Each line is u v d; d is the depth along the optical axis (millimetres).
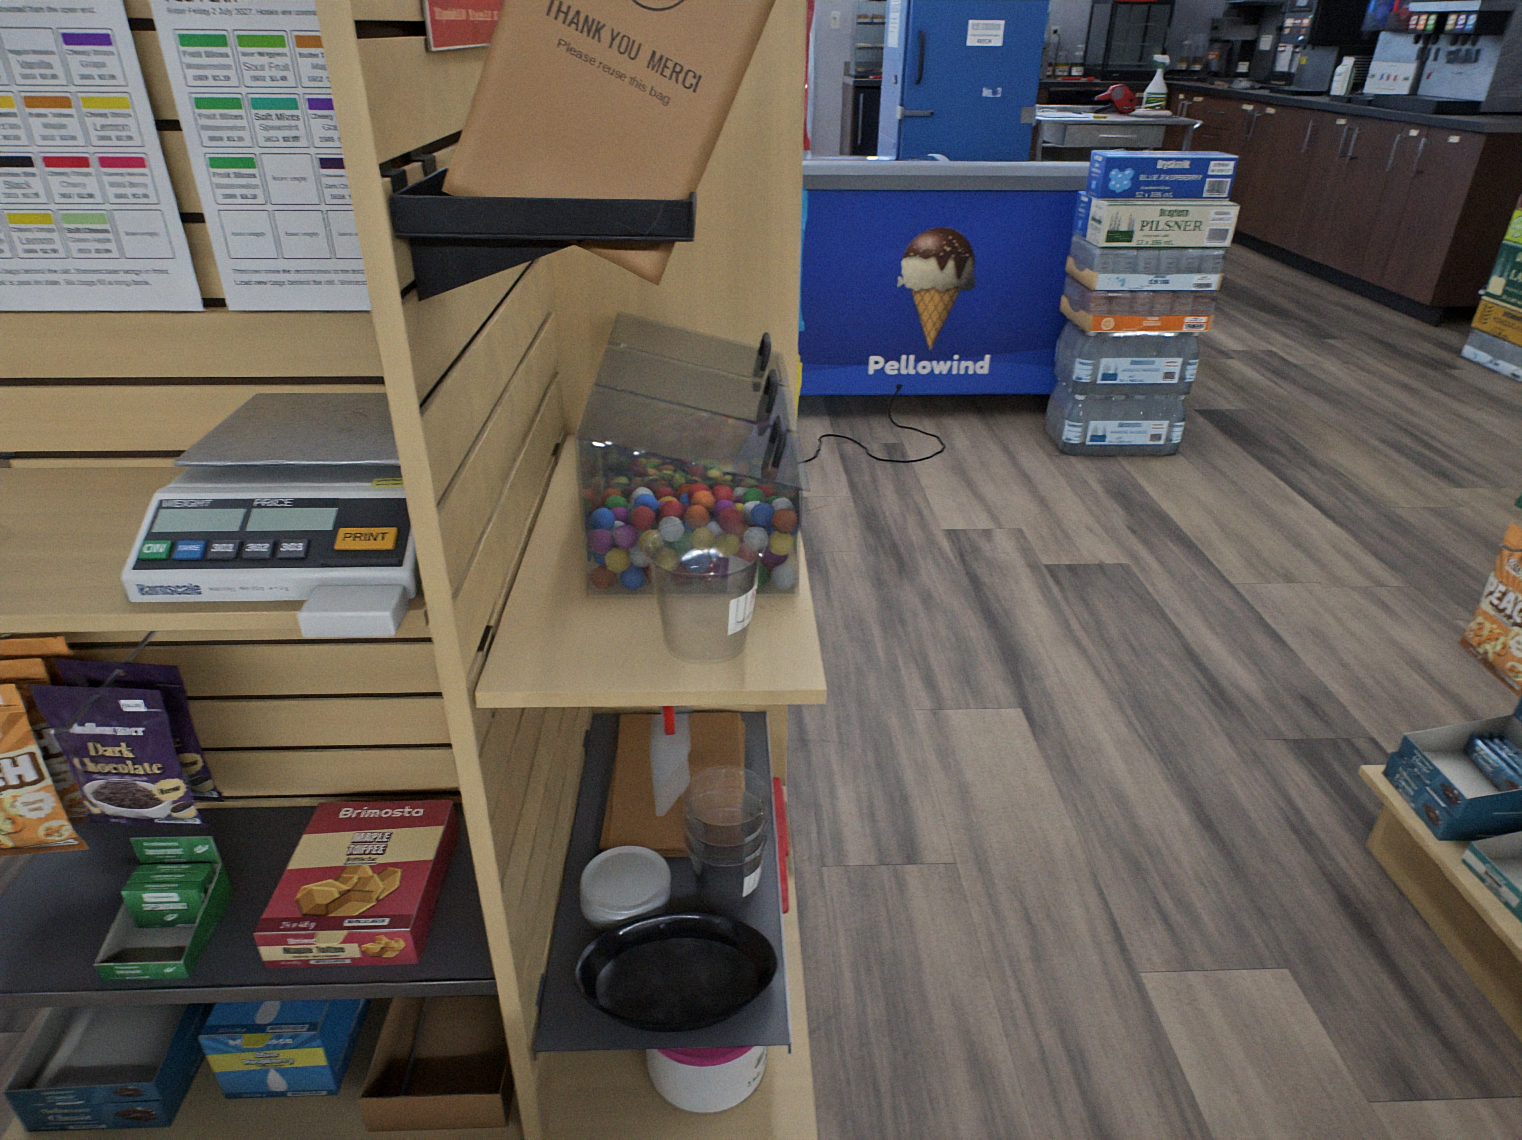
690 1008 1063
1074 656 2234
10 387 957
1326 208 5481
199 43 802
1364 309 5044
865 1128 1273
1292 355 4318
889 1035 1391
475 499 822
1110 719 2031
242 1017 1105
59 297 896
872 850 1702
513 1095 1148
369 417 891
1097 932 1552
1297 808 1804
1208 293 3029
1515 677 1466
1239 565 2621
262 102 825
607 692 801
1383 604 2450
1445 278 4636
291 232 876
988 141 4674
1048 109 5140
